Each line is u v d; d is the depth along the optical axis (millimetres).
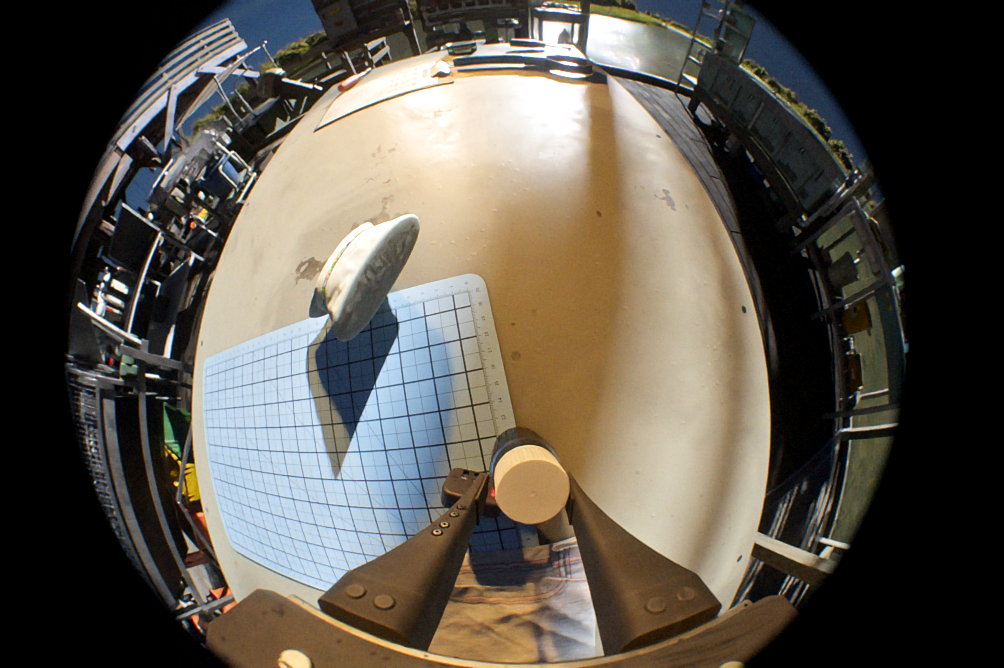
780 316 916
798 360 814
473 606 125
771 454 719
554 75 320
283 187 300
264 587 131
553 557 135
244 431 191
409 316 203
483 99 298
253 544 151
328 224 250
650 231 206
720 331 173
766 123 672
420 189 245
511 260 210
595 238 208
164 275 1750
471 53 403
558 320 192
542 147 249
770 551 286
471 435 174
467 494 90
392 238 171
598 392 175
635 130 253
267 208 291
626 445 162
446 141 268
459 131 272
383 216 240
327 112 370
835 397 623
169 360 694
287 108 2494
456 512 73
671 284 190
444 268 214
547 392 179
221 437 192
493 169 243
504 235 217
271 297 234
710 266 190
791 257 993
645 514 143
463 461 170
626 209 215
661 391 169
